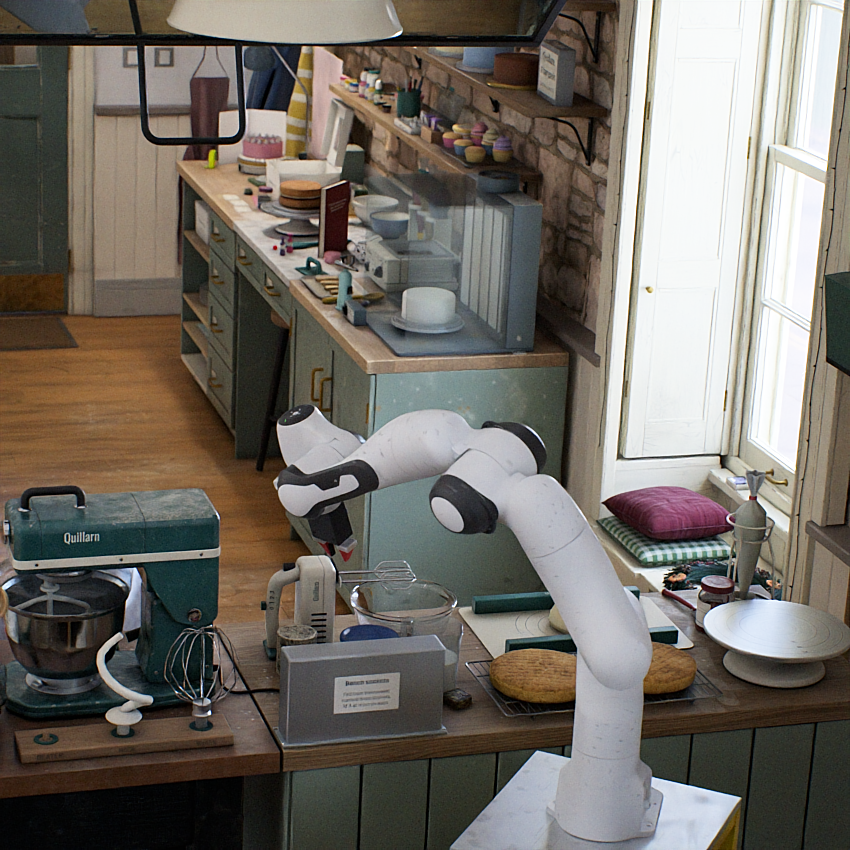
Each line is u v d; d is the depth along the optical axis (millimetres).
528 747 4138
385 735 4065
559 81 6474
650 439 6528
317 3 3545
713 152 6308
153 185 10070
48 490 4033
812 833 4394
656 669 4270
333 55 8807
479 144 7314
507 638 4512
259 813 4273
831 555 5223
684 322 6448
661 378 6482
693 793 3870
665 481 6591
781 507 6299
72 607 4231
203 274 9244
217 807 4024
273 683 4262
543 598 4653
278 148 8881
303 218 7858
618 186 6307
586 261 6763
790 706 4281
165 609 4116
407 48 7517
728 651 4470
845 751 4356
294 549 7560
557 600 3596
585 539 3564
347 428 6822
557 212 6975
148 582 4086
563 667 4254
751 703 4281
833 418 5153
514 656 4297
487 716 4170
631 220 6292
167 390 9177
